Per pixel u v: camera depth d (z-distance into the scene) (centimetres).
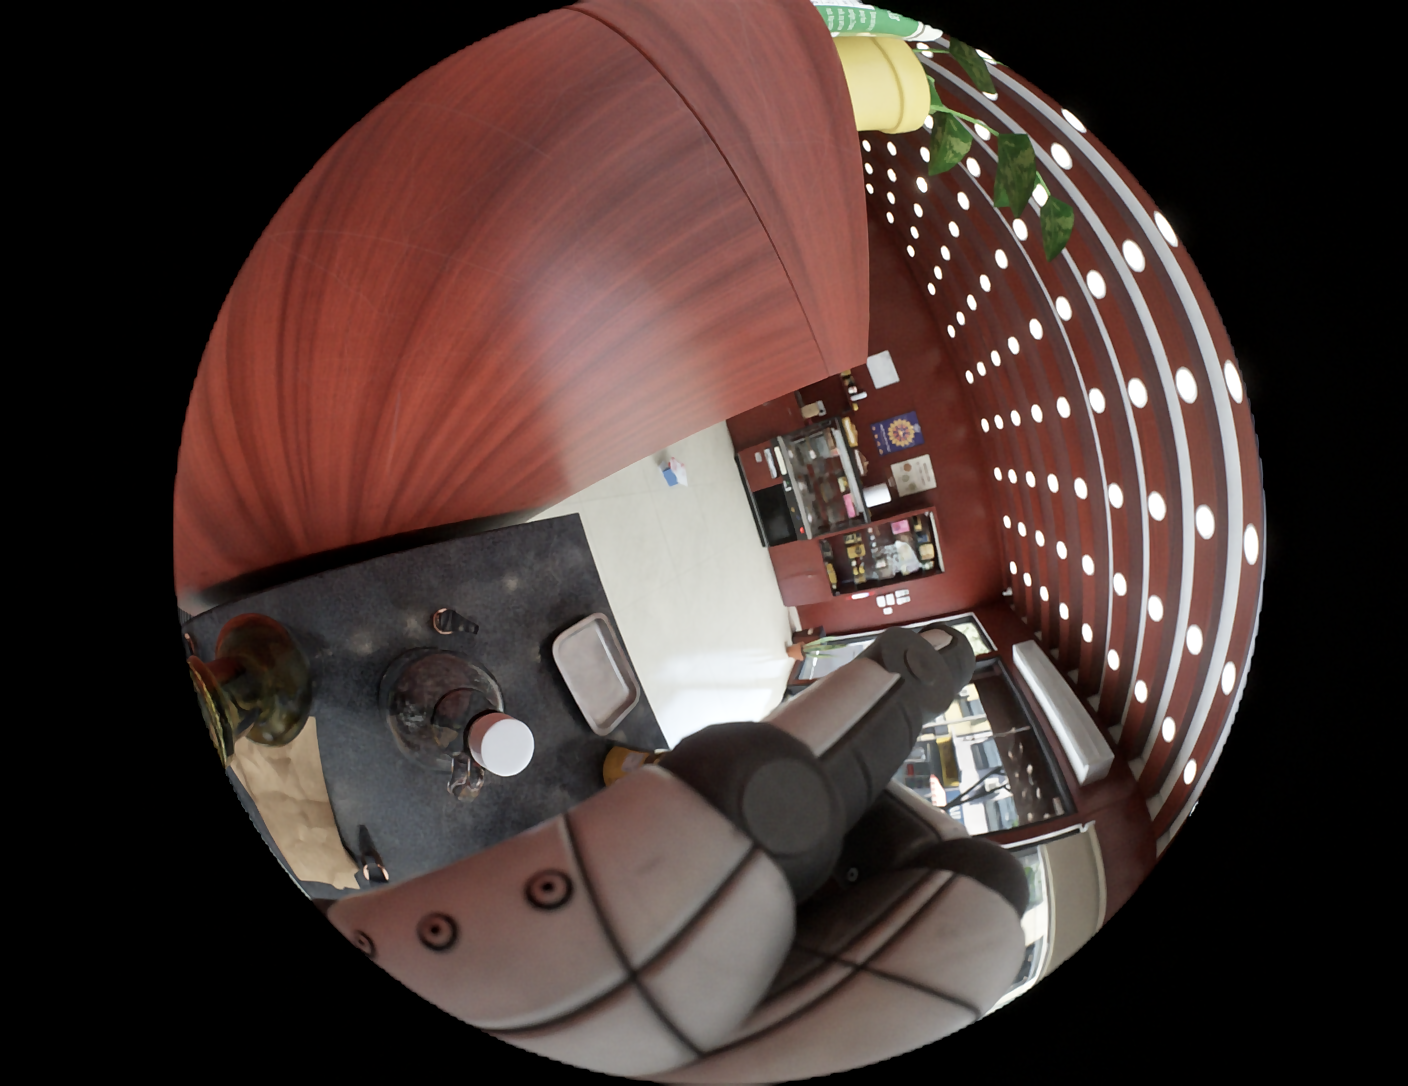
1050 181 47.0
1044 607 212.4
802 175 6.3
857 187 6.9
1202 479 35.7
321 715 13.8
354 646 19.1
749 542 349.6
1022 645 213.9
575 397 17.3
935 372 307.6
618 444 29.6
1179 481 55.2
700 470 289.3
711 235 8.5
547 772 32.9
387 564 24.0
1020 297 127.2
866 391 347.3
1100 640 132.0
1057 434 155.3
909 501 352.5
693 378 20.5
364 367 6.8
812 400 377.0
